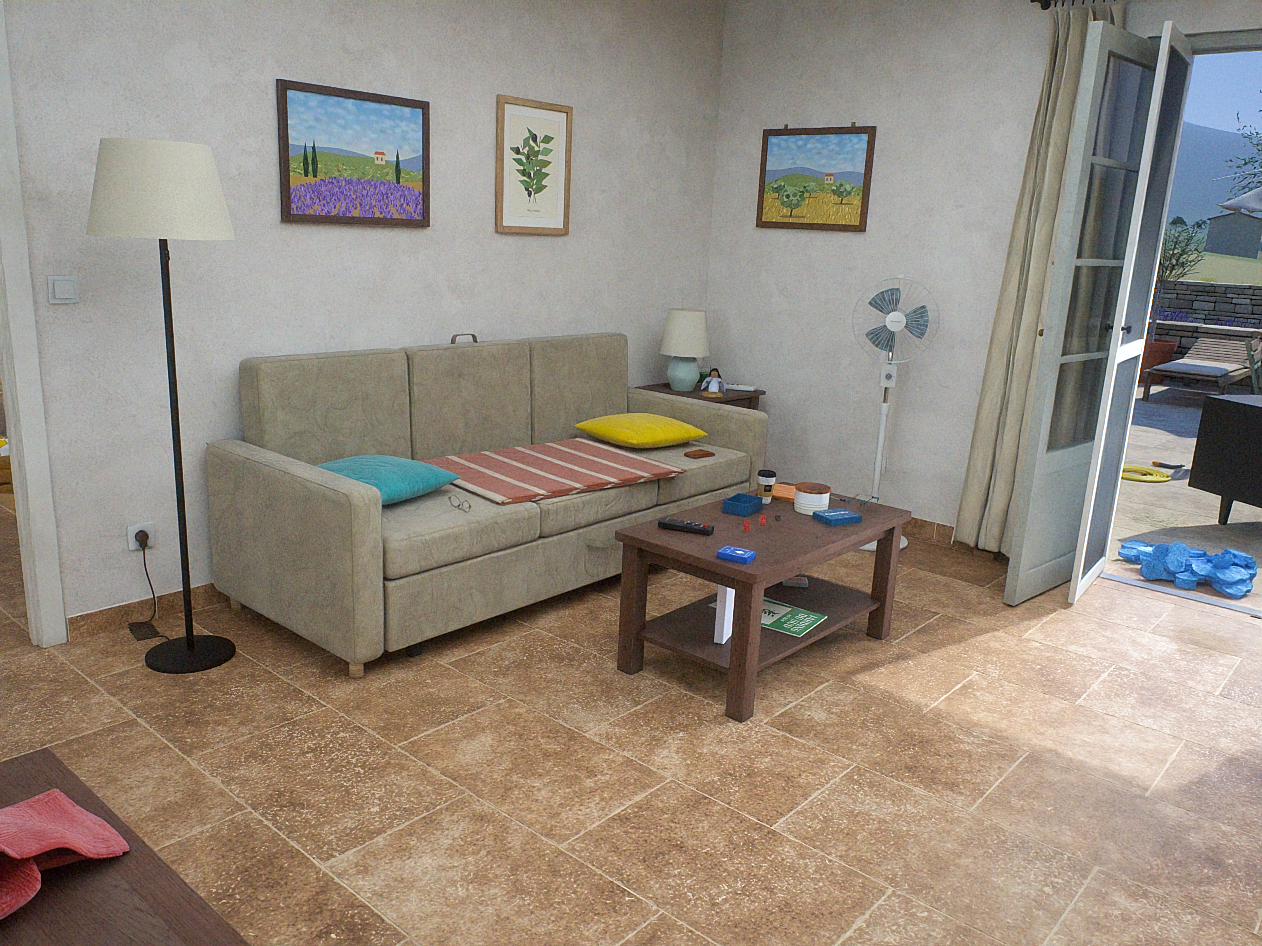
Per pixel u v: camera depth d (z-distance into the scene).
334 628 2.922
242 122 3.228
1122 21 3.701
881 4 4.416
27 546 3.014
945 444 4.538
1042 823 2.394
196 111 3.111
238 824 2.241
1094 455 3.708
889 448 4.727
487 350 3.986
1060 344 3.581
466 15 3.799
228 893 2.014
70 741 2.551
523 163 4.141
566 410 4.379
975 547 4.509
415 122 3.707
